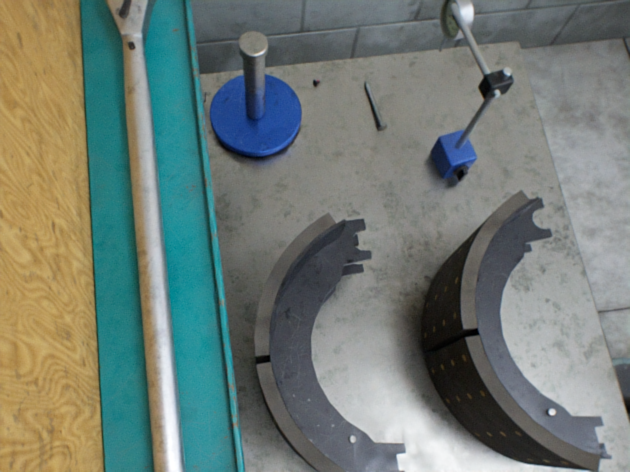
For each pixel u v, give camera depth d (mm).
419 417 808
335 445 676
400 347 834
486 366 649
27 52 423
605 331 1771
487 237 691
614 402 817
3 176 351
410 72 960
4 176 352
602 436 804
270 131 901
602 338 842
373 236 880
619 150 1942
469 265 681
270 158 913
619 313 1788
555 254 876
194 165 554
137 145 511
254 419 804
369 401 813
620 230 1863
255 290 854
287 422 629
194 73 568
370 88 941
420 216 890
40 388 366
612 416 812
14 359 333
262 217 886
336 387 817
